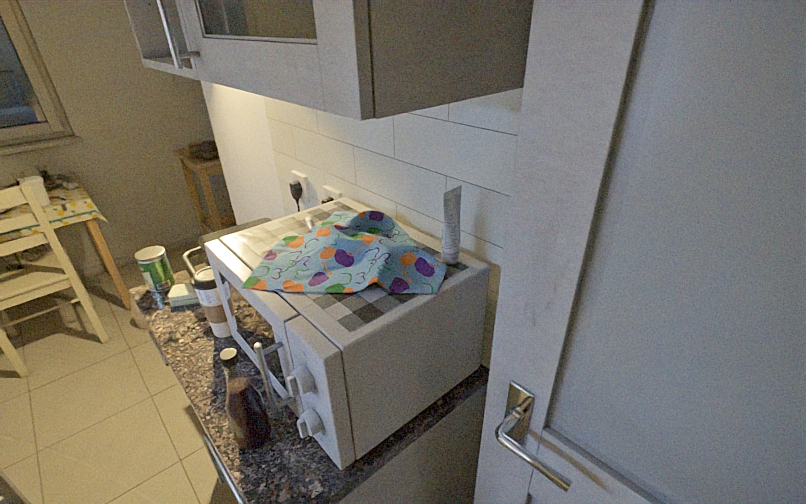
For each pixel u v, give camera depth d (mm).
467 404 879
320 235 819
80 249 2903
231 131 1576
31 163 2564
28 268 2229
